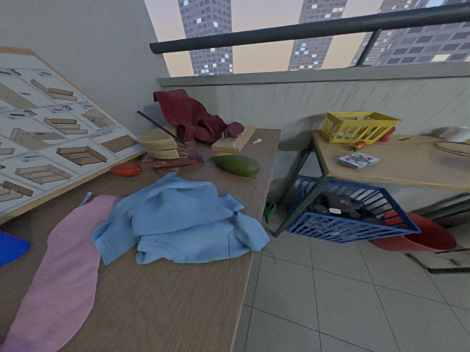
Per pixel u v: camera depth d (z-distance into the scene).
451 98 0.423
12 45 0.281
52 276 0.163
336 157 0.394
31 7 0.290
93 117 0.342
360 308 0.626
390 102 0.468
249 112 0.621
